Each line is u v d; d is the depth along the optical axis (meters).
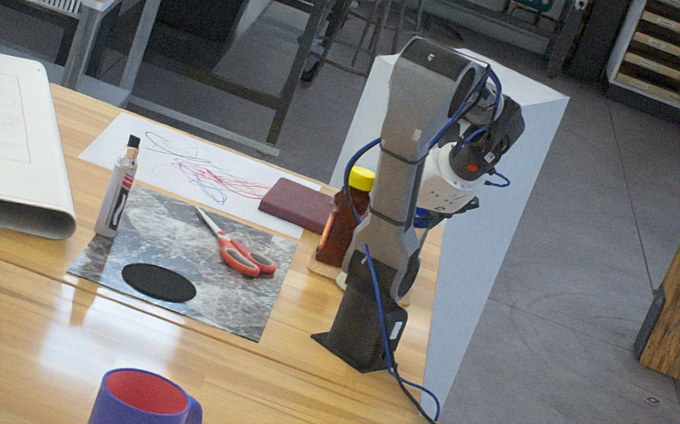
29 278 1.994
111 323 1.957
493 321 5.306
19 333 1.849
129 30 5.684
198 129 6.109
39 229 2.140
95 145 2.526
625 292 6.079
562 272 6.038
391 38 8.787
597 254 6.406
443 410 4.518
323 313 2.218
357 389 2.028
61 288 2.000
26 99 2.465
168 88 6.467
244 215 2.467
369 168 3.719
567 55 9.761
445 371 4.146
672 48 9.152
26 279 1.989
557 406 4.829
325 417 1.923
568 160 7.648
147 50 5.535
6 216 2.142
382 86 3.678
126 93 5.403
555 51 9.222
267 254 2.343
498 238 4.023
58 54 5.568
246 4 6.137
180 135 2.718
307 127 6.641
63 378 1.786
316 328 2.161
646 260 6.565
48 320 1.906
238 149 6.053
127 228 2.249
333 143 6.558
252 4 6.734
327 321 2.197
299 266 2.350
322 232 2.501
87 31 4.116
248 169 2.677
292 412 1.905
